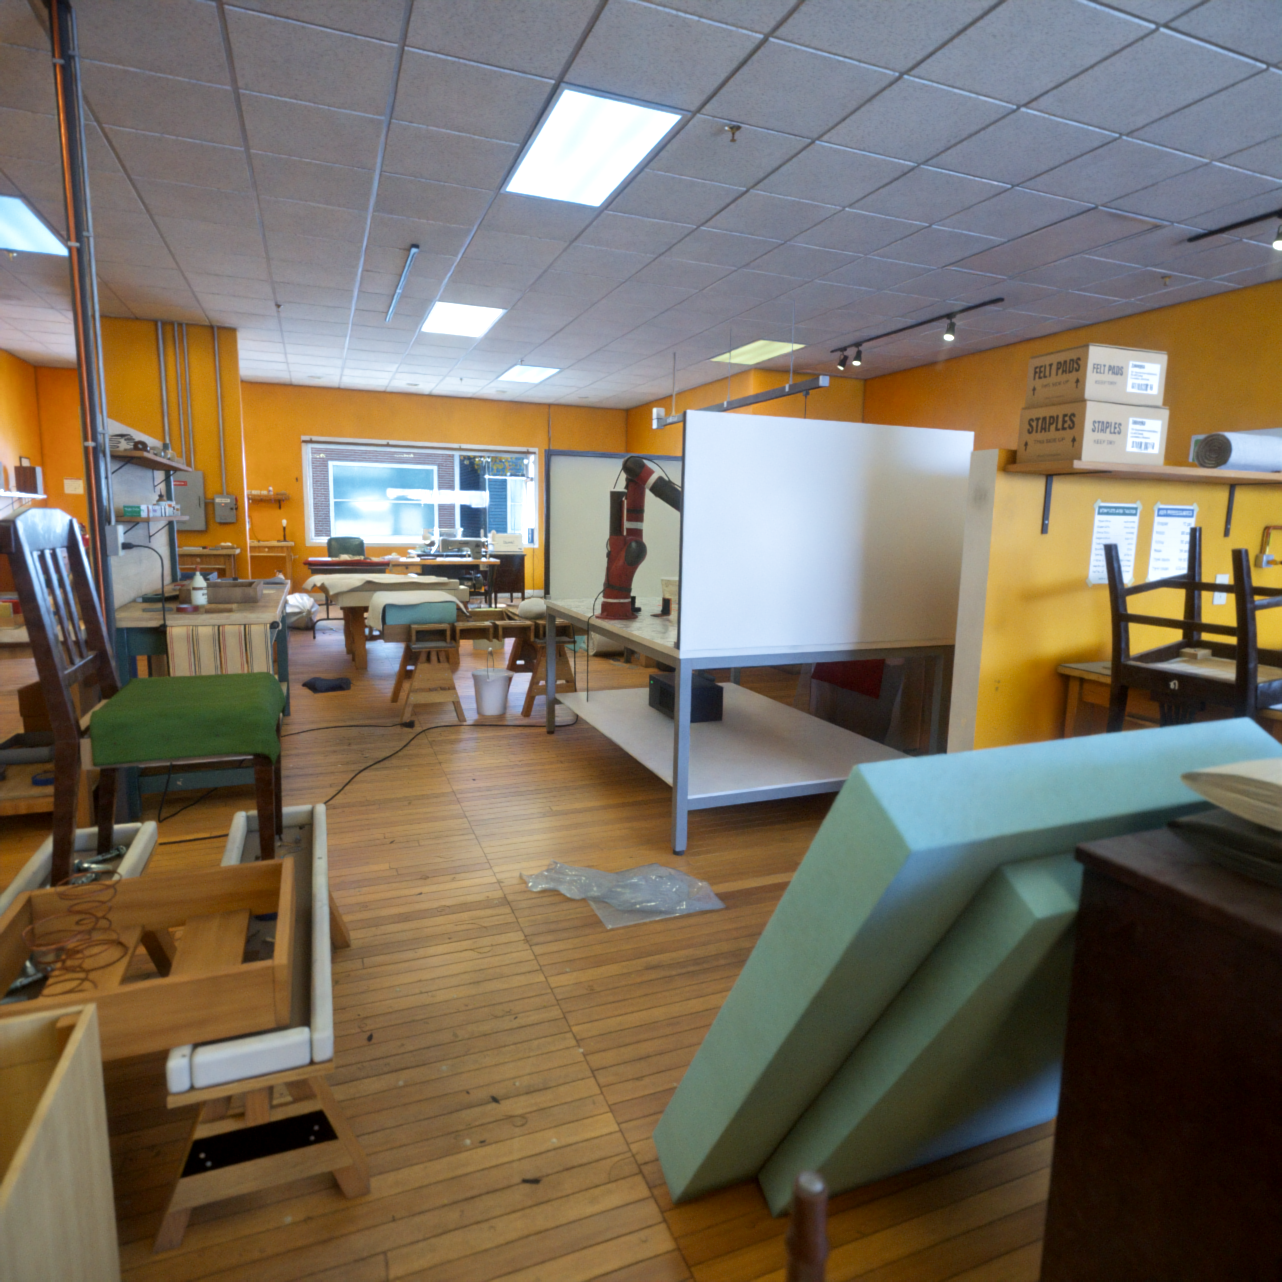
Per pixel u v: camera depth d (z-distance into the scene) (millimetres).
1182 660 2635
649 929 2520
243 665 3282
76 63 2843
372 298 6568
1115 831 1001
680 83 3234
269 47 3042
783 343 7924
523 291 6269
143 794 3619
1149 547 2911
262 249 5393
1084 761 1039
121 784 3209
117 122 3659
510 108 3458
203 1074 1302
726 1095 1284
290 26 2908
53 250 5508
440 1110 1736
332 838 3174
